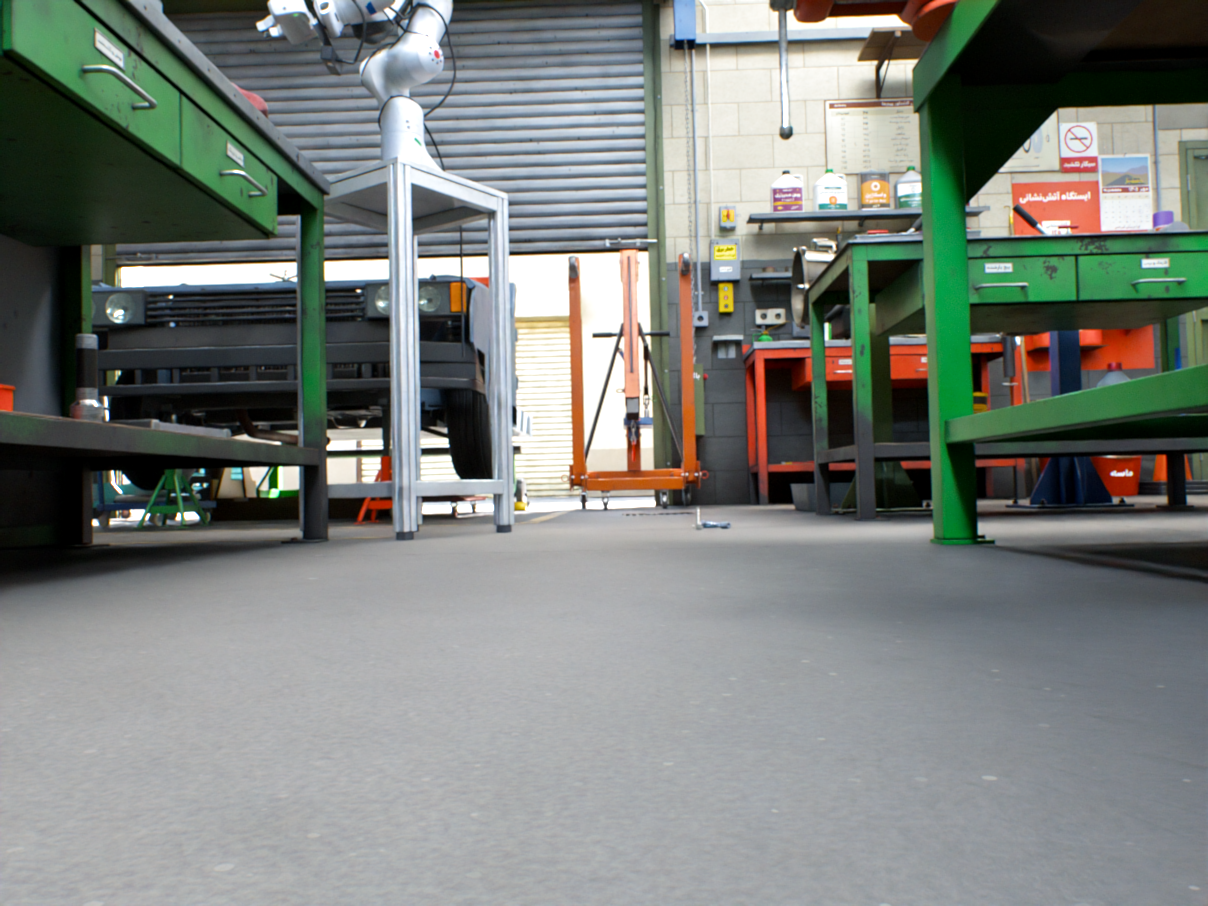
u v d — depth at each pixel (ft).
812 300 11.081
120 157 5.056
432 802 1.119
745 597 3.094
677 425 18.794
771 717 1.489
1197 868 0.879
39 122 4.565
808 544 5.733
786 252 18.853
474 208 8.332
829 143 18.884
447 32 8.595
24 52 3.941
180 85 5.287
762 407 17.063
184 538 8.793
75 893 0.883
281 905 0.847
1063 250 9.012
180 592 3.711
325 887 0.883
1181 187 18.688
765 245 18.870
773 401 18.758
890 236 9.290
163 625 2.750
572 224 18.740
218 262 18.929
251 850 0.980
